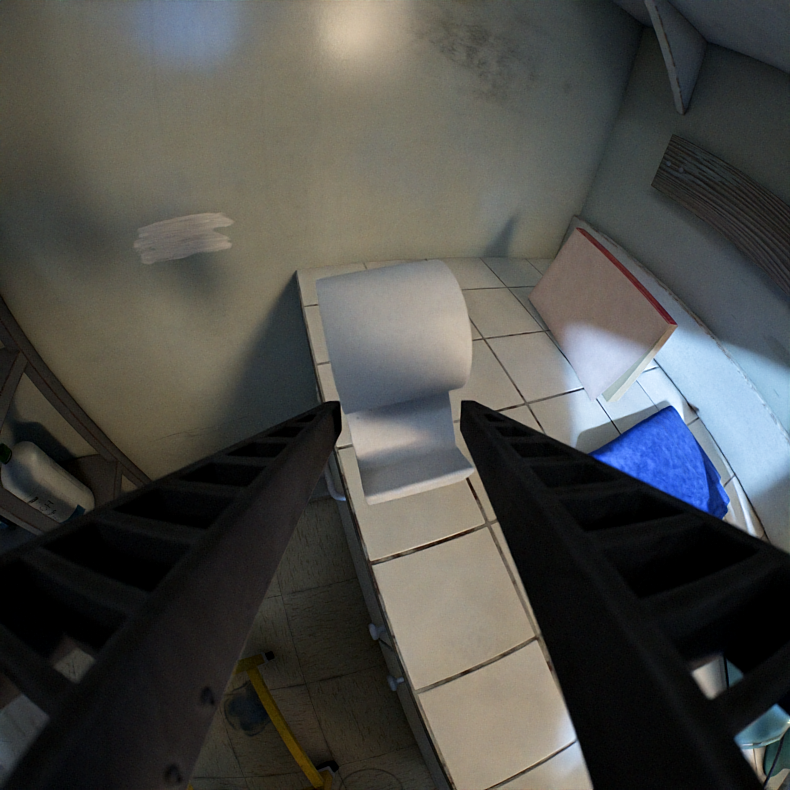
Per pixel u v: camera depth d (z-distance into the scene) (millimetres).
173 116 250
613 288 356
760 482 289
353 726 694
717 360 351
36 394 428
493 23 252
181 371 555
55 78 126
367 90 308
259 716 666
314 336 400
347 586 987
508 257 603
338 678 792
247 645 810
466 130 383
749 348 307
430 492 293
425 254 545
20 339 323
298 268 489
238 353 577
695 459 330
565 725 165
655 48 243
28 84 105
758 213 228
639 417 383
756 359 298
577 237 410
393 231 492
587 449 341
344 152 369
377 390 66
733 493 317
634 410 389
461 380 71
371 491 78
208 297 467
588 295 395
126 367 494
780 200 189
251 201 379
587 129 406
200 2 150
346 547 1070
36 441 505
